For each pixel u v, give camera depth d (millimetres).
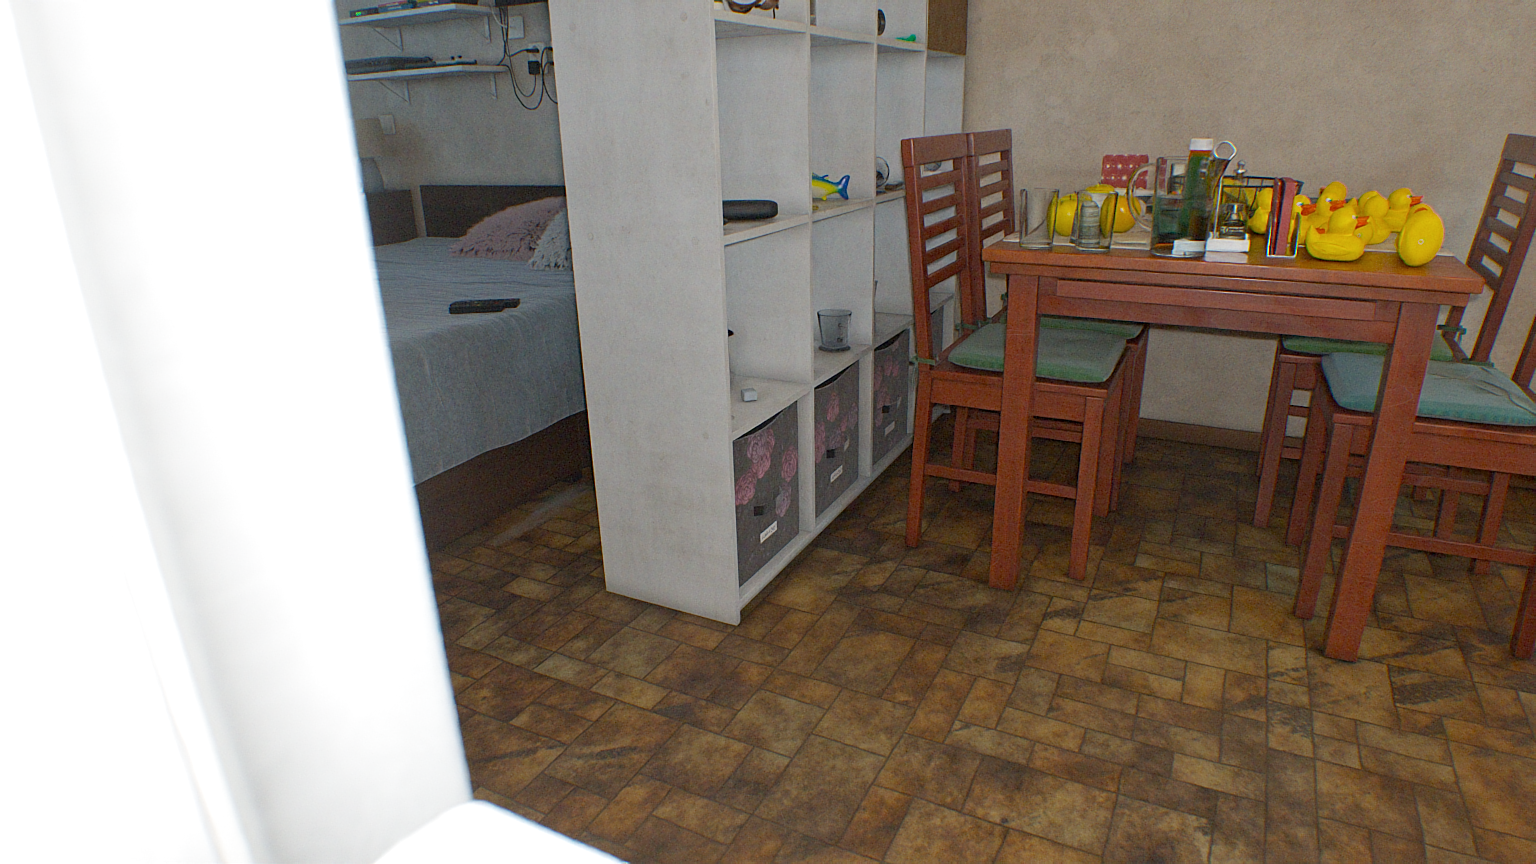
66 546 124
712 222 1545
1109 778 1374
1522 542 2045
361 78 3524
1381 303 1431
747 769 1422
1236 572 1966
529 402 2290
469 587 1999
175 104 128
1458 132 2169
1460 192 2208
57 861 127
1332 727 1462
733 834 1292
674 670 1683
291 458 155
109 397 134
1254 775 1365
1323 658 1647
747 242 1942
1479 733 1426
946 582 1967
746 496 1837
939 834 1280
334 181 154
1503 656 1624
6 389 114
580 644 1773
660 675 1669
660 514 1821
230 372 142
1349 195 2328
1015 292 1704
